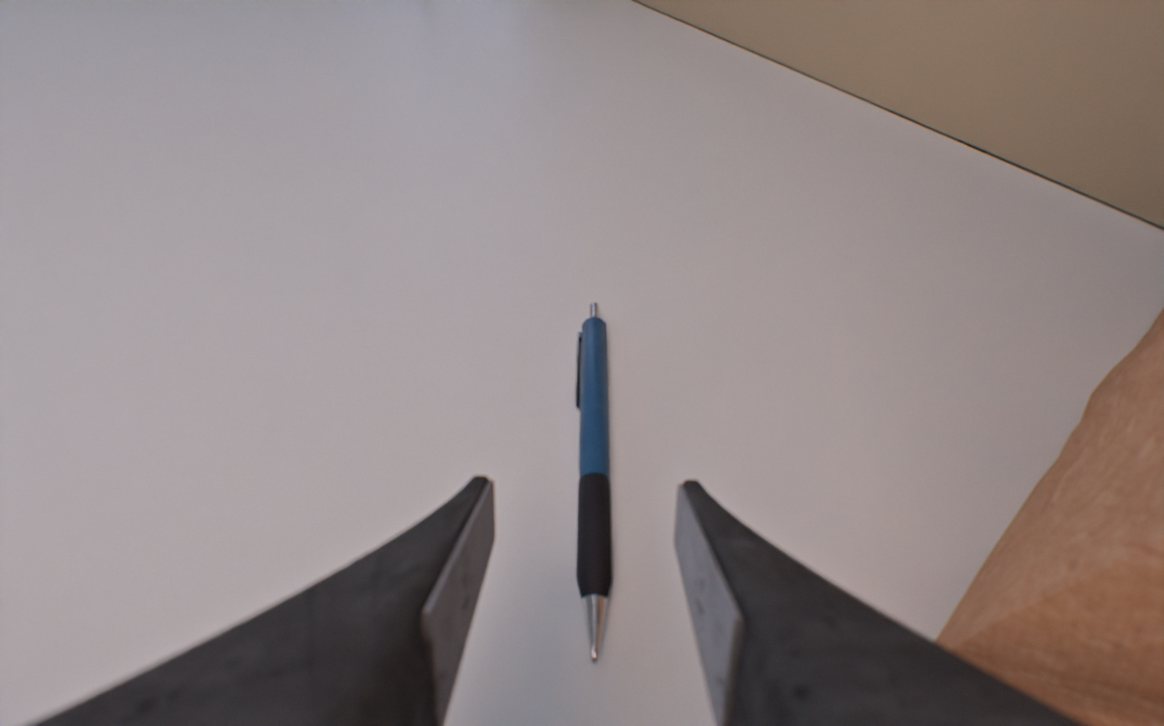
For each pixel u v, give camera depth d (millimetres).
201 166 317
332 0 564
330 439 190
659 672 144
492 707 137
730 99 424
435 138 355
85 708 54
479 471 184
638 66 466
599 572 152
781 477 187
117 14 501
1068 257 290
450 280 254
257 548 162
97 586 153
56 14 494
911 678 60
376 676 61
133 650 142
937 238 298
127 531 164
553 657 145
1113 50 307
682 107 409
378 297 243
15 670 138
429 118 376
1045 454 199
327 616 69
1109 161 325
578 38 512
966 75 370
